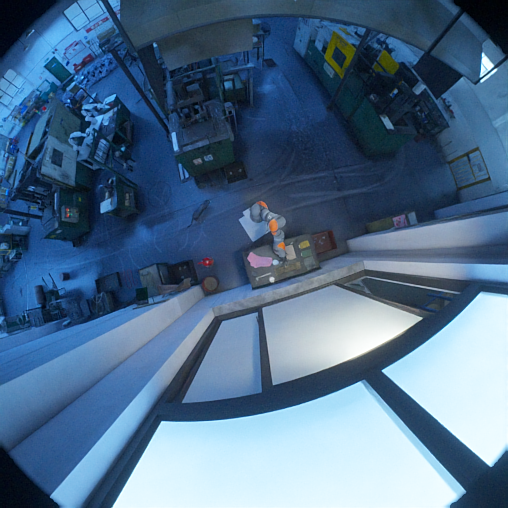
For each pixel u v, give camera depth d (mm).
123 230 3733
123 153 3255
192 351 1386
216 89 3188
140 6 345
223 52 1792
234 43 1651
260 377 934
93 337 914
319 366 826
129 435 442
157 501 171
